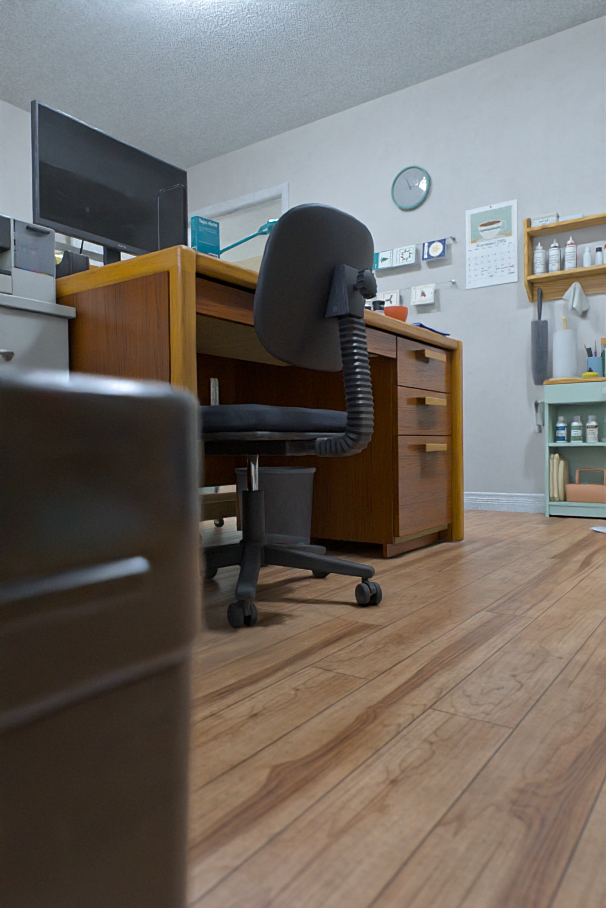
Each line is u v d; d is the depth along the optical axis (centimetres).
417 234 365.8
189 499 24.2
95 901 21.2
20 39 319.8
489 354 343.0
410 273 368.8
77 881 20.6
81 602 19.3
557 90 320.3
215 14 303.4
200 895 51.0
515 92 332.4
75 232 170.9
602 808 62.4
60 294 139.1
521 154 331.2
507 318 337.0
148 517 22.3
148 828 23.0
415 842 57.5
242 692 93.2
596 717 83.1
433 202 359.8
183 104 383.0
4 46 325.2
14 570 18.3
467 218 348.1
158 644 22.7
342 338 133.8
